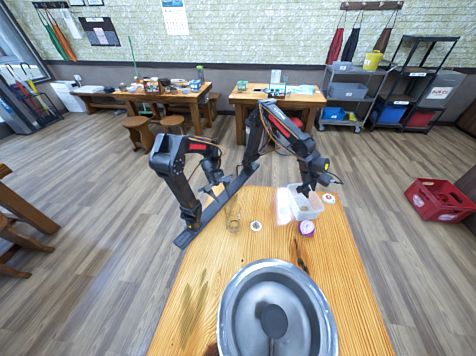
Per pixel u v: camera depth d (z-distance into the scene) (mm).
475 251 1432
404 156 2438
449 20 2281
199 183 2050
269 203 904
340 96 2615
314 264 677
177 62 3015
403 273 1310
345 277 642
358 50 2605
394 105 2779
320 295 594
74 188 1998
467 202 1556
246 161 963
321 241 747
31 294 1220
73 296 1210
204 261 687
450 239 1511
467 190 1606
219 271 659
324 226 802
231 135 2912
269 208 880
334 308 573
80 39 3001
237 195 947
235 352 500
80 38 2985
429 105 2643
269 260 682
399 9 2269
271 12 2454
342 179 2090
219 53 2863
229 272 656
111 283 1269
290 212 861
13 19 2828
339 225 805
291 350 583
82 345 1026
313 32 2537
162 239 1524
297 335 611
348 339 517
